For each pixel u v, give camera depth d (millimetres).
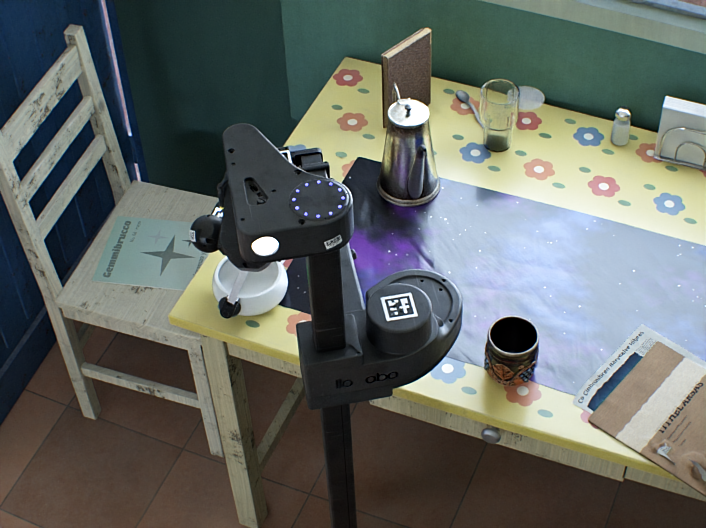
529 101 2485
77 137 2926
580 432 1912
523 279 2143
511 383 1956
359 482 2740
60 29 2717
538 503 2682
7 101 2586
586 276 2143
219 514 2691
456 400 1966
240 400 2330
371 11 2532
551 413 1941
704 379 1967
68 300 2542
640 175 2322
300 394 2711
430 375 2004
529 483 2720
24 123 2346
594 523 2637
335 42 2635
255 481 2544
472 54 2505
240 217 1334
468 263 2174
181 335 2470
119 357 3016
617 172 2329
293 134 2436
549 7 2342
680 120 2273
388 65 2306
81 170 2588
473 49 2495
